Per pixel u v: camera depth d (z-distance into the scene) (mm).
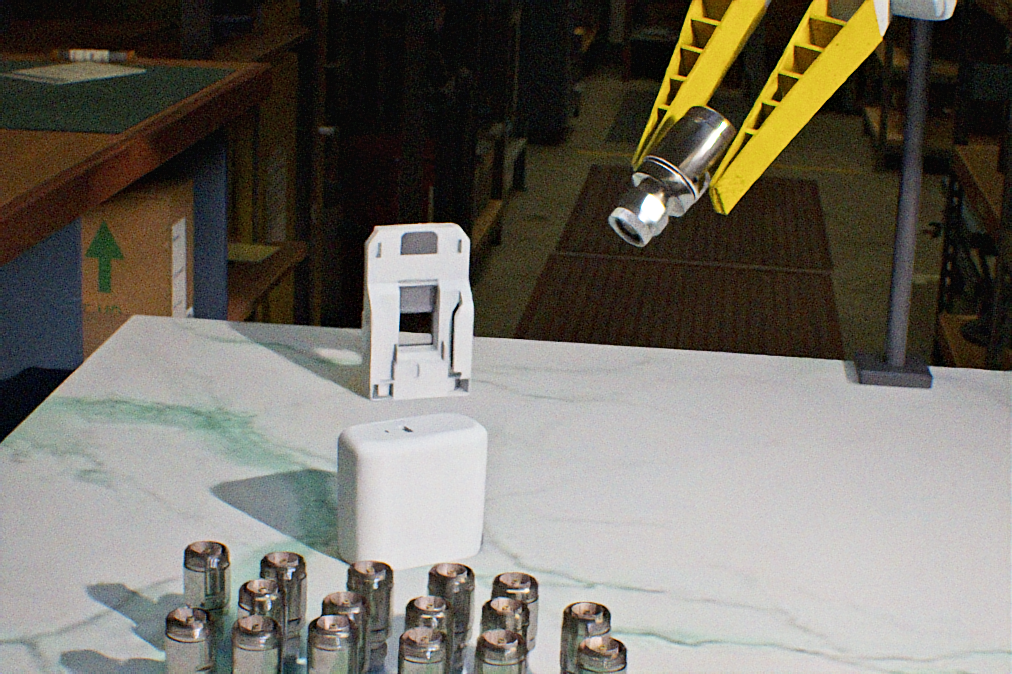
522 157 6184
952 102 8511
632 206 721
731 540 1222
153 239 2293
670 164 722
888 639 1081
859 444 1416
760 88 8075
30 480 1267
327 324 4202
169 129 1956
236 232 3332
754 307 4912
